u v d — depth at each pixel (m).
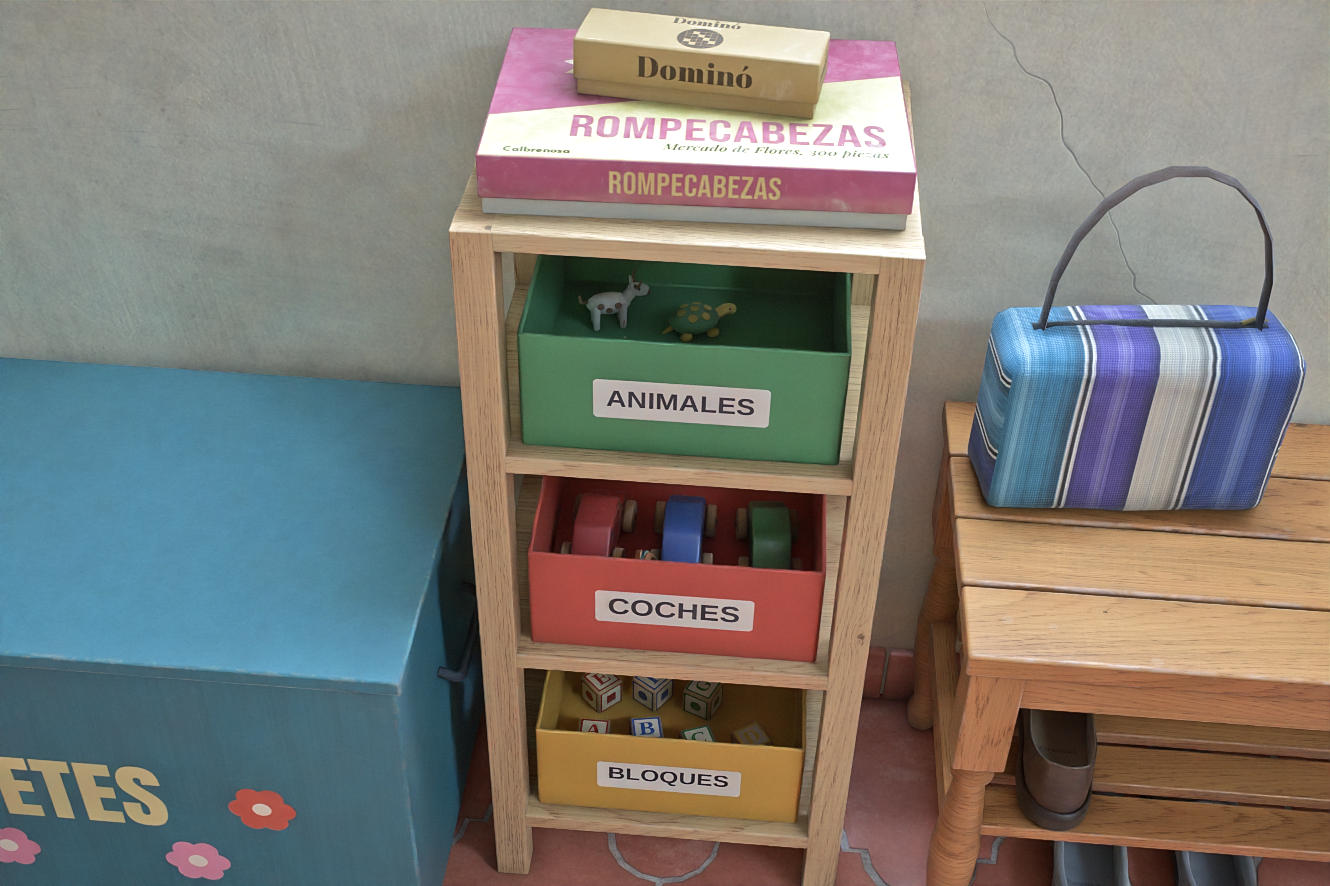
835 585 1.552
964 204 1.471
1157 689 1.353
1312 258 1.476
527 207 1.199
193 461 1.516
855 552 1.353
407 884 1.491
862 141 1.196
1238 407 1.382
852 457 1.322
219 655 1.317
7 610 1.354
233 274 1.592
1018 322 1.389
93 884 1.535
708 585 1.417
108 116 1.490
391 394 1.605
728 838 1.616
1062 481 1.436
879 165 1.167
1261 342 1.368
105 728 1.384
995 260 1.506
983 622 1.354
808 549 1.586
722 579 1.411
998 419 1.399
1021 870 1.699
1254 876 1.633
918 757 1.819
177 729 1.376
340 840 1.457
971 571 1.403
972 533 1.443
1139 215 1.463
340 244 1.558
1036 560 1.416
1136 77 1.379
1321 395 1.571
